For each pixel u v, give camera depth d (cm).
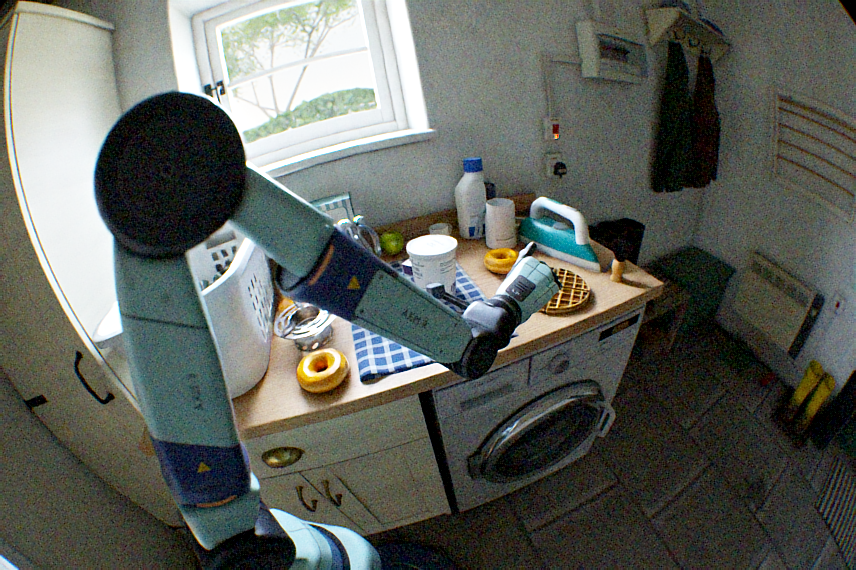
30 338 31.7
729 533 60.0
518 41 79.5
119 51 41.9
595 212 125.1
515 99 91.0
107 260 51.1
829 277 62.8
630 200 127.7
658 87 98.8
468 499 99.5
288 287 24.0
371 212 99.2
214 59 73.0
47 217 29.7
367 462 67.5
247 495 22.4
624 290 65.6
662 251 154.9
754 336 124.2
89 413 46.1
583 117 100.1
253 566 21.9
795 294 84.8
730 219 127.0
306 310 69.8
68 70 24.6
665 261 150.3
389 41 87.7
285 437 55.8
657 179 118.9
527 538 93.5
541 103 93.7
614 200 124.8
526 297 46.3
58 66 20.2
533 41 80.3
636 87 97.1
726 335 146.7
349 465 66.3
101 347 35.7
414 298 30.1
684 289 134.3
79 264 40.5
